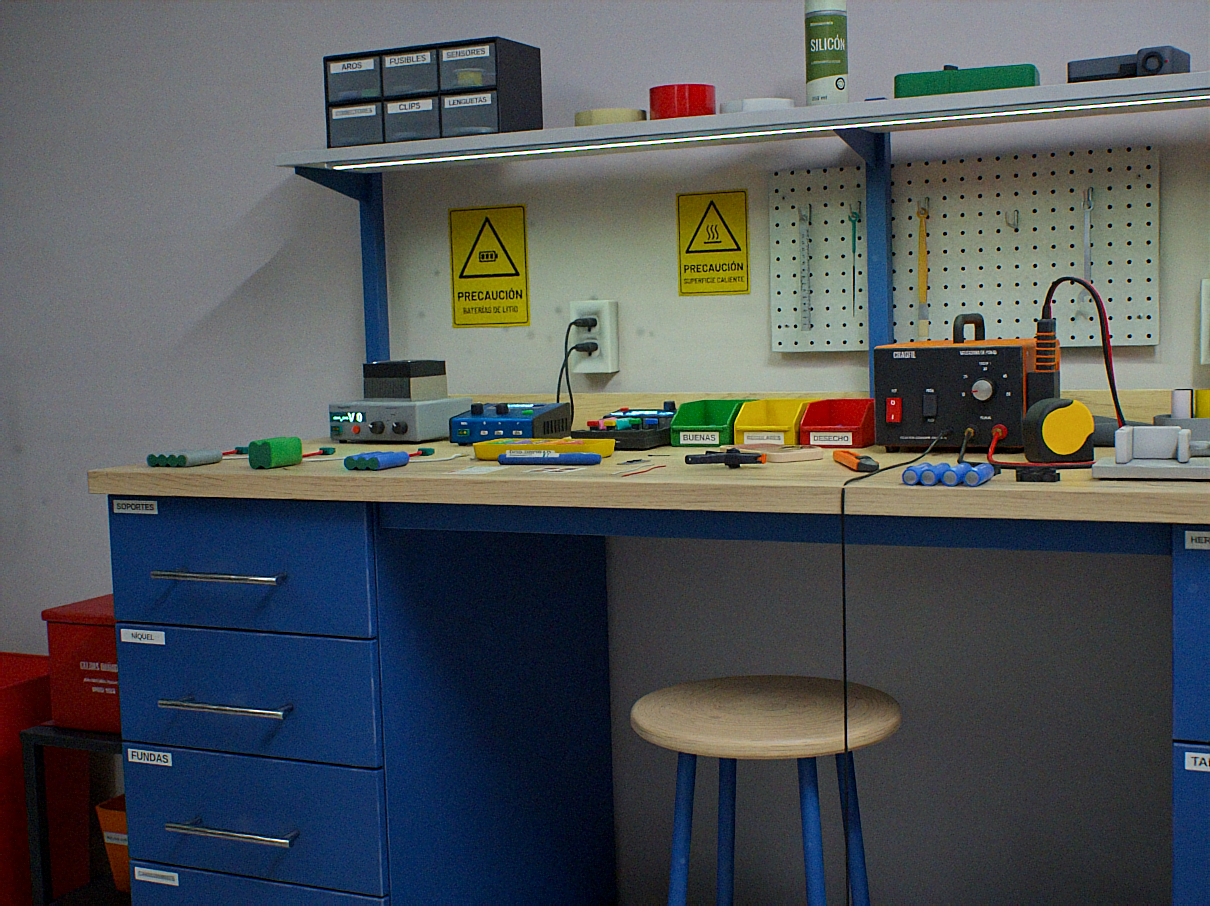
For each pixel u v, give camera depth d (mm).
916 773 2427
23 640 3204
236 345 2907
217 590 2095
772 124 2141
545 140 2288
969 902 2410
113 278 3018
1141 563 2257
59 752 2987
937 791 2416
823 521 1753
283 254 2844
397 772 2050
